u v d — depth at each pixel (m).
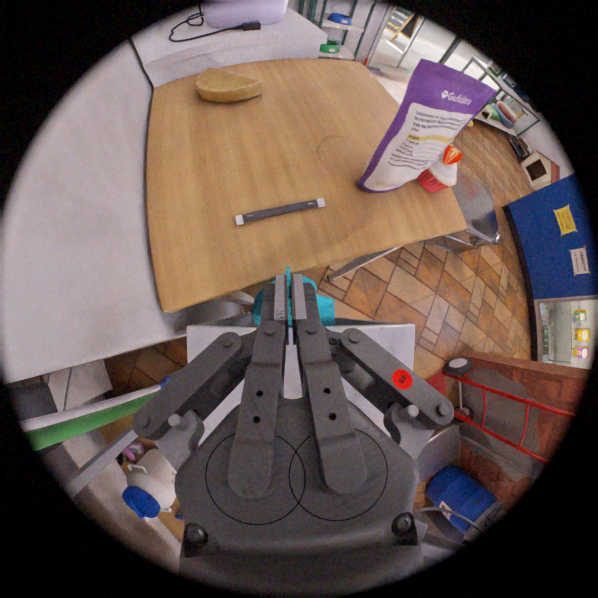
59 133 0.069
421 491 1.025
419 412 0.060
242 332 0.224
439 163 0.213
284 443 0.055
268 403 0.060
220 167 0.235
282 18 0.208
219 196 0.232
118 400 0.413
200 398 0.070
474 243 0.918
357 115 0.267
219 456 0.050
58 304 0.083
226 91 0.218
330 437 0.051
